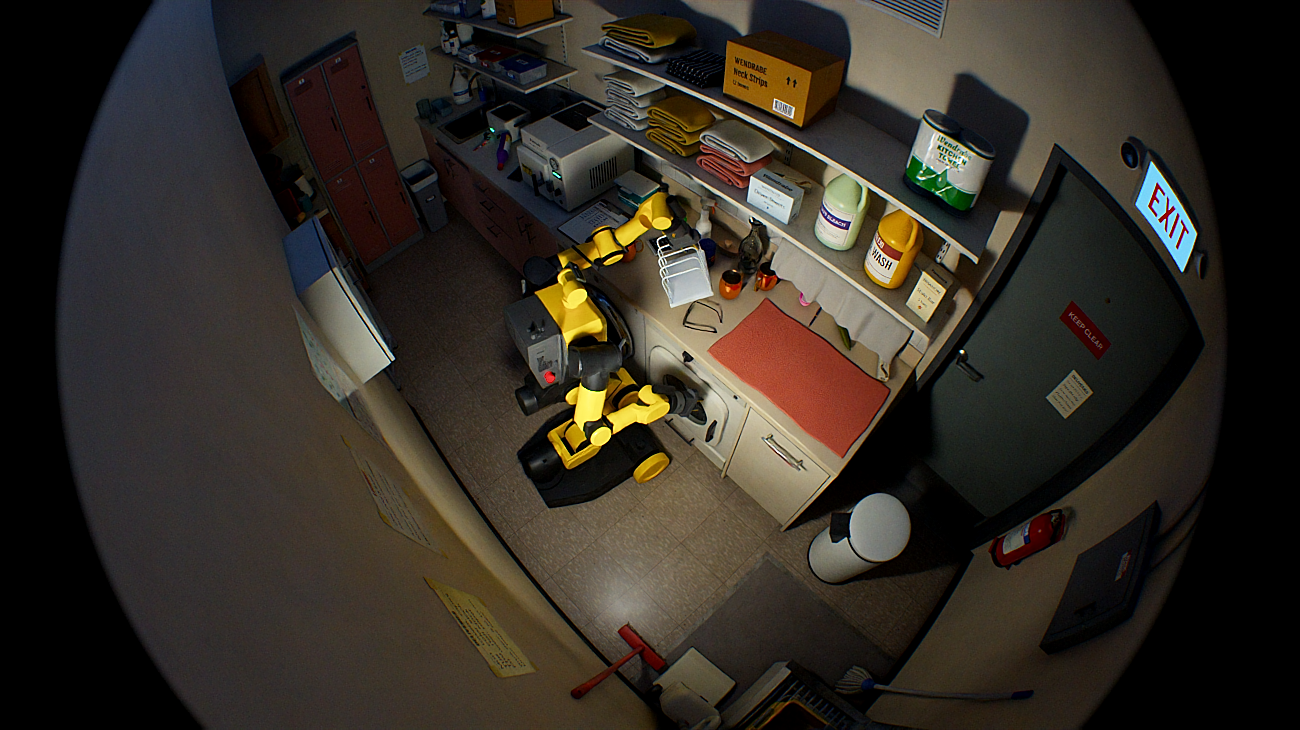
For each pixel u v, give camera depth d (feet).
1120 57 1.377
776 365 5.949
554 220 7.709
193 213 1.427
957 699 3.245
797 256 5.248
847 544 5.674
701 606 6.794
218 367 1.219
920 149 3.421
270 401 1.650
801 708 4.590
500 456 8.400
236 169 2.785
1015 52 2.579
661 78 4.935
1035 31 2.223
